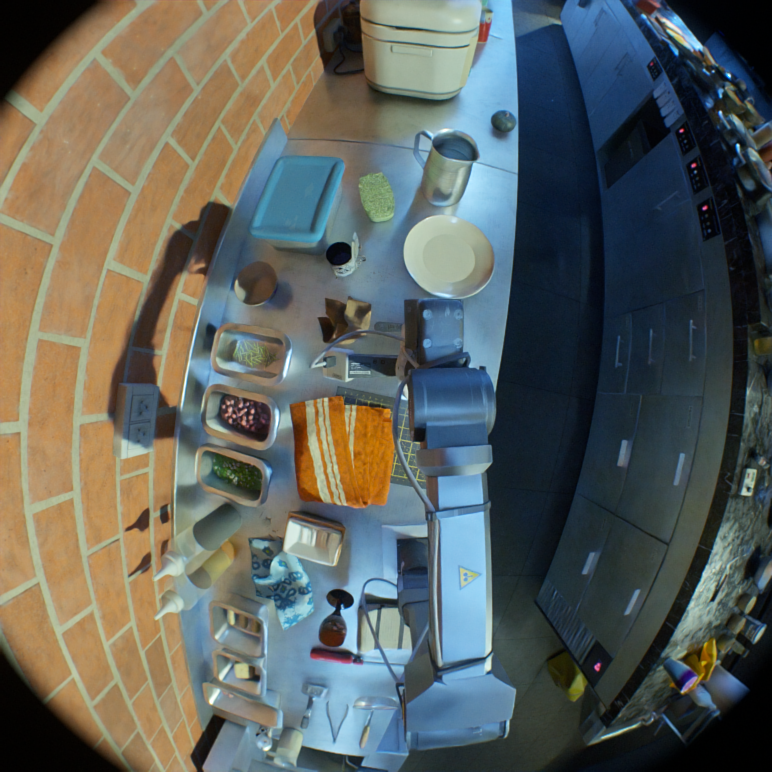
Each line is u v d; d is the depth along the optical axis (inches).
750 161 15.36
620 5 27.28
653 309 38.80
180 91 9.46
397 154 22.36
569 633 37.09
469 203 22.14
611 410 47.29
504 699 4.54
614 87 41.63
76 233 7.67
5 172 3.48
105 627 9.51
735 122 16.74
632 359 43.45
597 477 46.75
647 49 26.49
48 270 6.88
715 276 25.37
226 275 20.84
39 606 5.64
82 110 5.19
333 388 21.56
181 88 9.39
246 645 18.88
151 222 12.01
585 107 60.02
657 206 35.20
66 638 6.51
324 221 18.04
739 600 18.15
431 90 20.76
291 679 20.37
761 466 17.50
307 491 19.67
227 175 17.01
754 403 19.39
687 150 26.31
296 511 20.65
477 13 12.69
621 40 32.94
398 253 21.95
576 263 57.95
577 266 57.92
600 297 57.63
